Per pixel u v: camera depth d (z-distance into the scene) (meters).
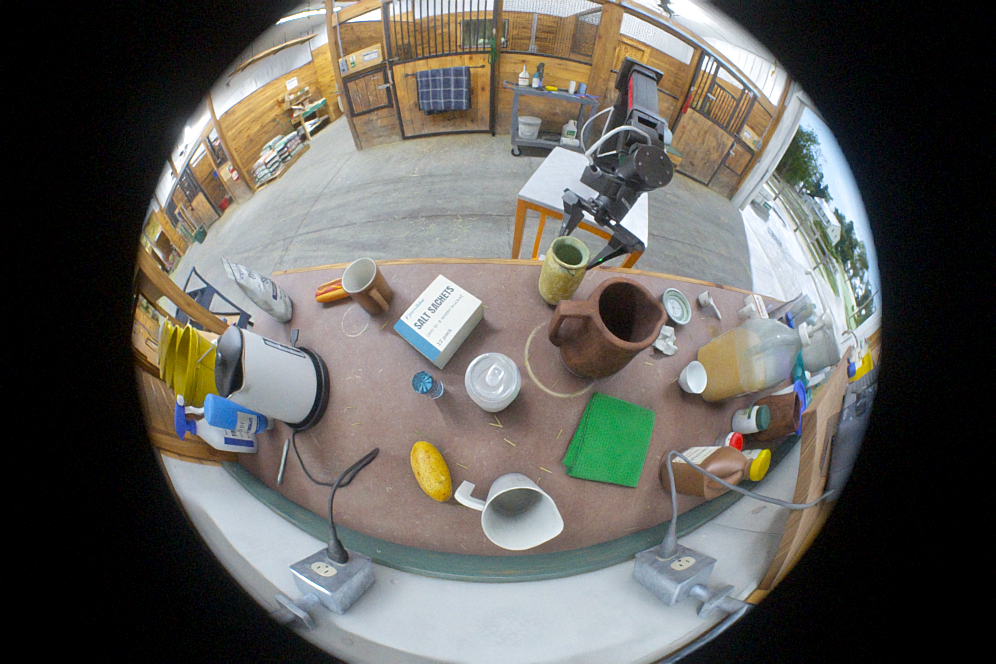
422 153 2.266
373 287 0.378
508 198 1.910
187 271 1.546
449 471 0.341
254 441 0.279
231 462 0.213
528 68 1.625
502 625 0.103
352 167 2.207
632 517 0.304
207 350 0.259
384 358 0.412
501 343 0.438
